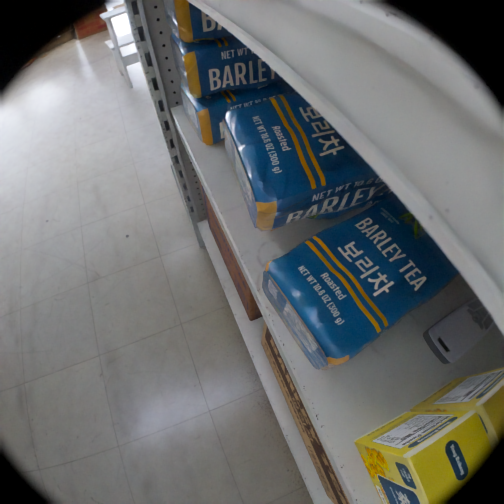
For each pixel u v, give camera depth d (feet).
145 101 5.247
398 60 0.188
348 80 0.250
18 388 2.714
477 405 0.586
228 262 2.393
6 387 2.713
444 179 0.197
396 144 0.230
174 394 2.705
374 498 0.779
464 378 0.855
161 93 1.747
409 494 0.563
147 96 5.341
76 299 3.221
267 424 2.558
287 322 0.988
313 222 1.300
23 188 4.206
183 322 3.060
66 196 4.051
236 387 2.727
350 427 0.891
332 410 0.920
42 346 2.947
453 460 0.520
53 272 3.410
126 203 3.923
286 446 2.460
